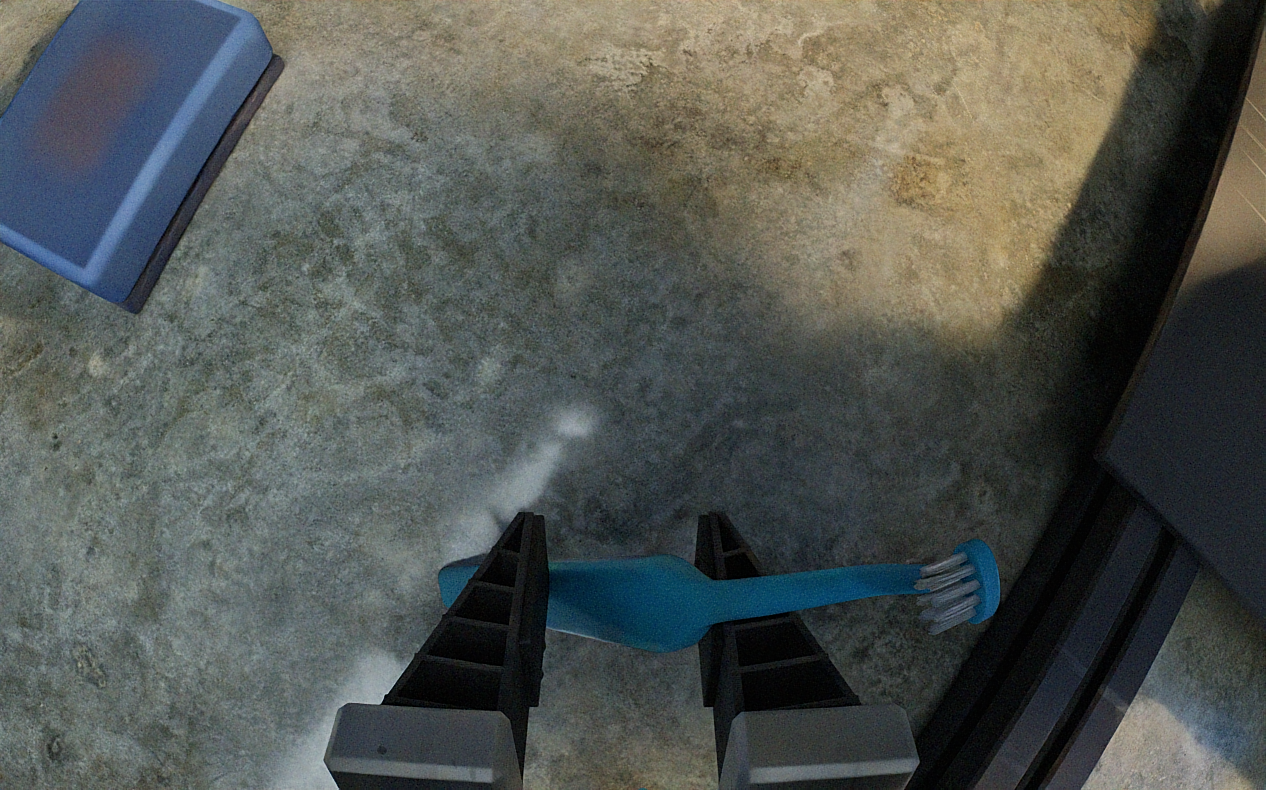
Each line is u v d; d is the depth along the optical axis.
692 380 0.242
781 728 0.103
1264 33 0.243
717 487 0.238
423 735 0.103
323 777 0.213
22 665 0.207
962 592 0.092
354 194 0.241
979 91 0.271
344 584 0.223
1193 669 0.244
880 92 0.266
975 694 0.220
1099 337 0.260
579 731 0.223
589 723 0.223
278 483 0.225
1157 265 0.269
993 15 0.279
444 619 0.127
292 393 0.230
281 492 0.225
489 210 0.245
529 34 0.256
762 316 0.248
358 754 0.100
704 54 0.261
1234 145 0.229
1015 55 0.276
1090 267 0.264
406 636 0.222
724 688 0.123
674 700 0.227
